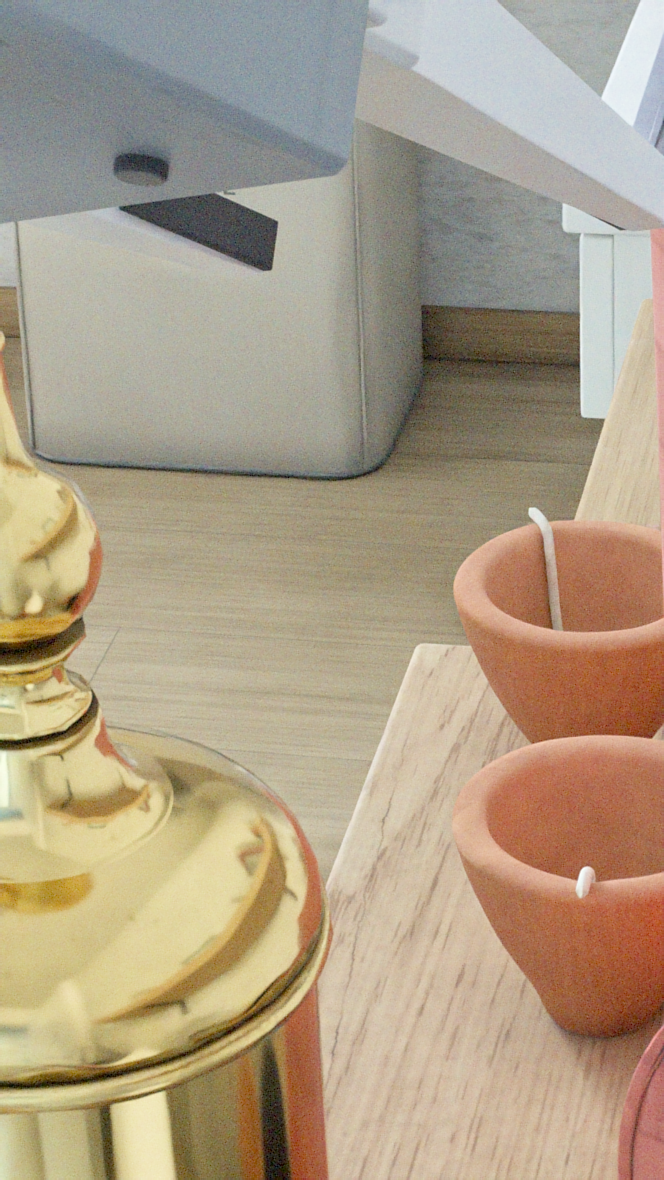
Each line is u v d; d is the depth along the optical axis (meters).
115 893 0.261
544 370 3.238
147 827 0.269
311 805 2.469
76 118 0.314
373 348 2.967
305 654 2.694
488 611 0.830
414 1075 0.737
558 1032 0.753
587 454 3.053
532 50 0.380
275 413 2.982
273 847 0.273
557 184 0.399
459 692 0.906
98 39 0.295
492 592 0.858
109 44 0.296
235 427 2.995
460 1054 0.745
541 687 0.826
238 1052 0.262
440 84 0.359
